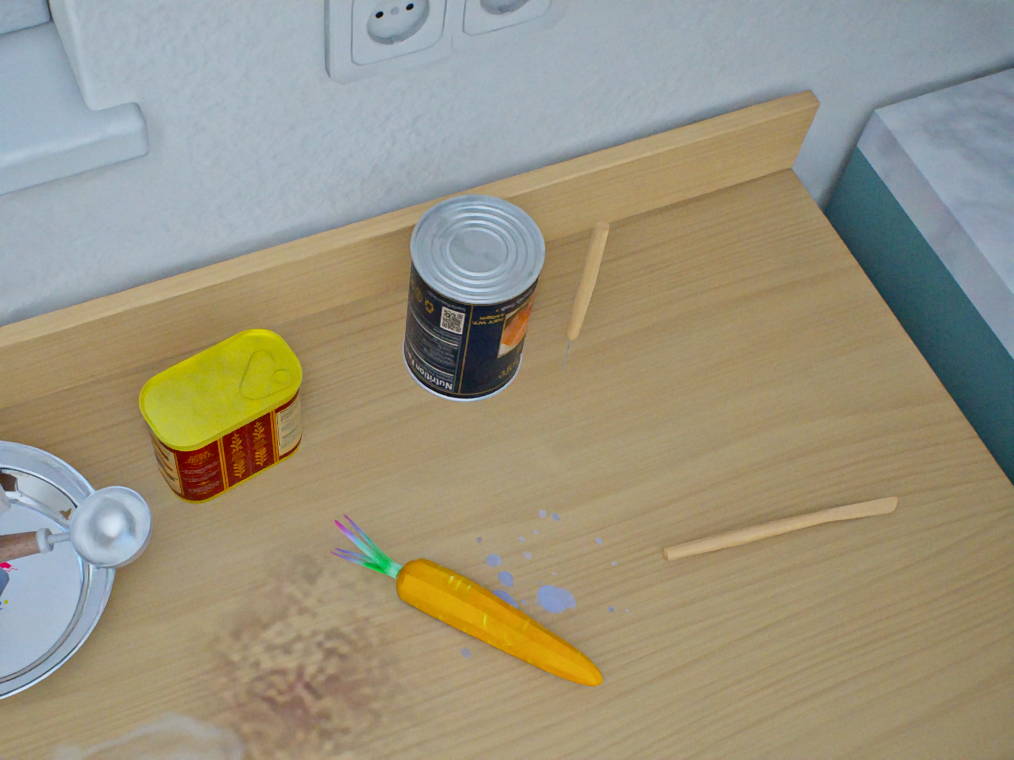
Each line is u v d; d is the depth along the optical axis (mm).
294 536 869
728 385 933
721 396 928
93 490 842
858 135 1081
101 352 898
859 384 935
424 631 839
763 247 992
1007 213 987
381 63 788
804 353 947
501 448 904
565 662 801
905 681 830
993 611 854
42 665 818
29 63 768
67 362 893
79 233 832
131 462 893
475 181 940
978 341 1003
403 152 883
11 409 911
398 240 917
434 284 822
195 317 904
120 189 812
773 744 809
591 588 856
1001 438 1013
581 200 959
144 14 706
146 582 851
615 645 837
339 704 815
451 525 876
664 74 917
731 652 837
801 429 917
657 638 840
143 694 816
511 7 796
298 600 848
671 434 912
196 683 820
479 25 792
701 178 994
